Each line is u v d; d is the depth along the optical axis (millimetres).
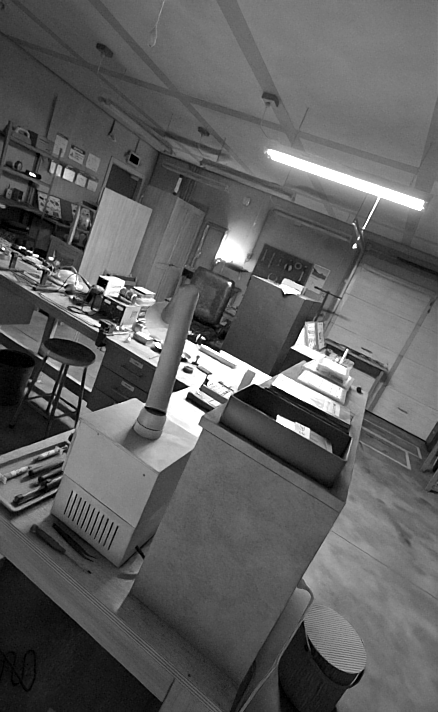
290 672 1597
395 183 2664
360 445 4822
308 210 6684
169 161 7590
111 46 3398
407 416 6337
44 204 5831
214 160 6170
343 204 5318
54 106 5376
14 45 4675
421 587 2642
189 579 675
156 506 788
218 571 651
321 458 580
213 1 2131
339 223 6514
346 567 2505
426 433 6254
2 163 4754
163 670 657
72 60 4298
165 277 5331
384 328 6344
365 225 6035
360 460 4352
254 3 1996
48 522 799
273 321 3885
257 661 1672
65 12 3154
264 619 627
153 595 708
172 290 5674
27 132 5004
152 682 668
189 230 5305
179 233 5118
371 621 2162
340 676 1489
